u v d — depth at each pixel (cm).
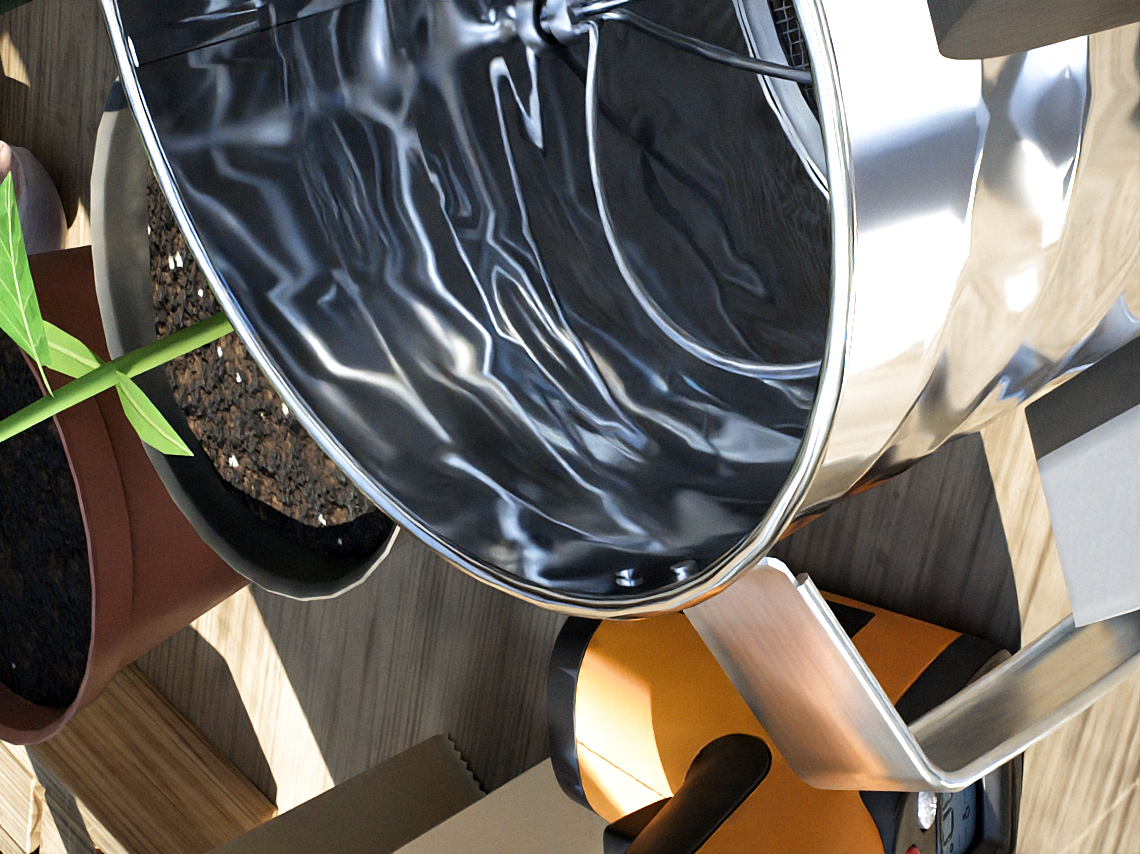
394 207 38.0
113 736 66.1
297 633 63.0
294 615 62.9
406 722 60.8
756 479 36.1
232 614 64.7
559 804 55.2
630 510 35.4
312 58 37.4
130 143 49.1
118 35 35.1
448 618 58.7
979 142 28.9
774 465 36.6
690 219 41.2
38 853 66.8
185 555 55.3
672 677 47.0
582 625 49.2
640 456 36.9
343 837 57.0
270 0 36.8
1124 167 31.5
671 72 42.1
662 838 42.0
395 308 37.2
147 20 35.4
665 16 42.3
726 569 30.6
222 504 49.9
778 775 43.4
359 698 61.8
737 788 43.1
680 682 46.8
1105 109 30.7
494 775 58.9
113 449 53.2
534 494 35.8
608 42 41.4
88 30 63.1
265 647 64.1
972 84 28.5
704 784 43.7
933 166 28.4
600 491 35.9
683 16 42.6
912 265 28.7
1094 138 30.7
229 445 49.6
